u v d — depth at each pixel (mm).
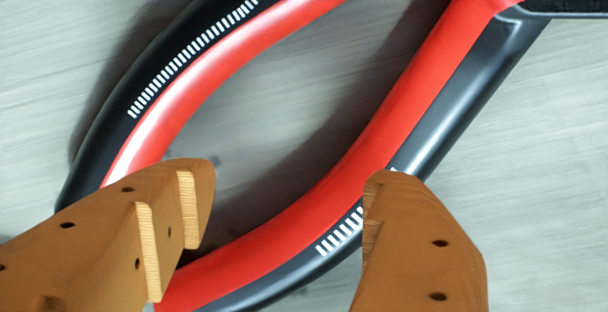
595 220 177
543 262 182
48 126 191
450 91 156
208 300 183
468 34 153
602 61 165
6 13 183
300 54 175
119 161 174
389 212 102
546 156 174
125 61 182
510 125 173
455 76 155
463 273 90
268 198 188
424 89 158
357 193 167
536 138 173
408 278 89
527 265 183
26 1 181
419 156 162
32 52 185
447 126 159
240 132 184
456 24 154
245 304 181
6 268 91
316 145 182
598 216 176
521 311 187
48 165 195
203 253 196
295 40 174
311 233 173
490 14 151
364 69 174
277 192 187
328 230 171
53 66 186
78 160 178
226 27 160
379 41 171
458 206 181
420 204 103
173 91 167
